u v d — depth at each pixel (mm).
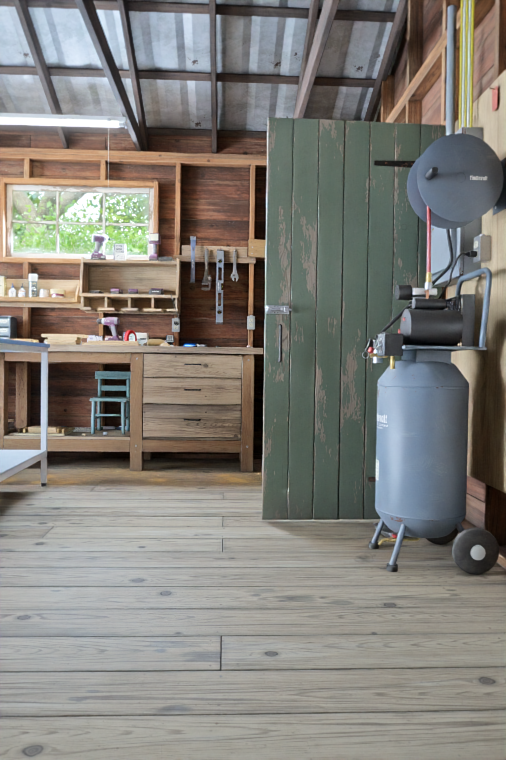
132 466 4232
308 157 2892
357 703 1358
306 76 3641
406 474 2244
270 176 2882
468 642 1665
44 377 3660
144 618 1794
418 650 1615
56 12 3867
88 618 1788
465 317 2262
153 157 4786
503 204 2295
